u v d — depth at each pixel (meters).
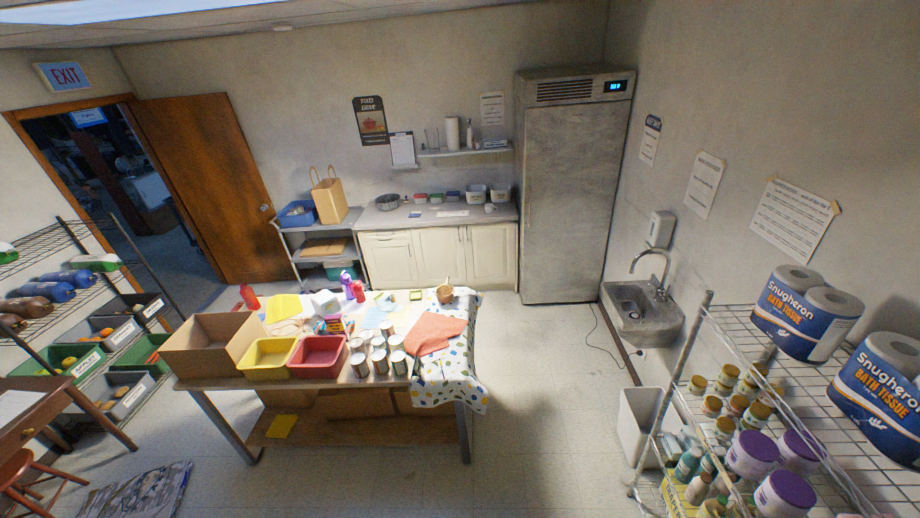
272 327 2.100
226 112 3.081
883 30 0.889
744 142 1.375
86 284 2.346
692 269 1.764
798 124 1.139
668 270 1.907
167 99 3.023
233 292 4.007
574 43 2.795
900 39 0.855
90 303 2.680
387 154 3.344
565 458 2.138
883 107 0.898
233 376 1.786
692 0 1.654
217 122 3.127
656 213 1.931
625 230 2.574
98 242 2.756
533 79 2.284
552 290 3.230
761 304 1.042
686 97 1.740
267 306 2.282
